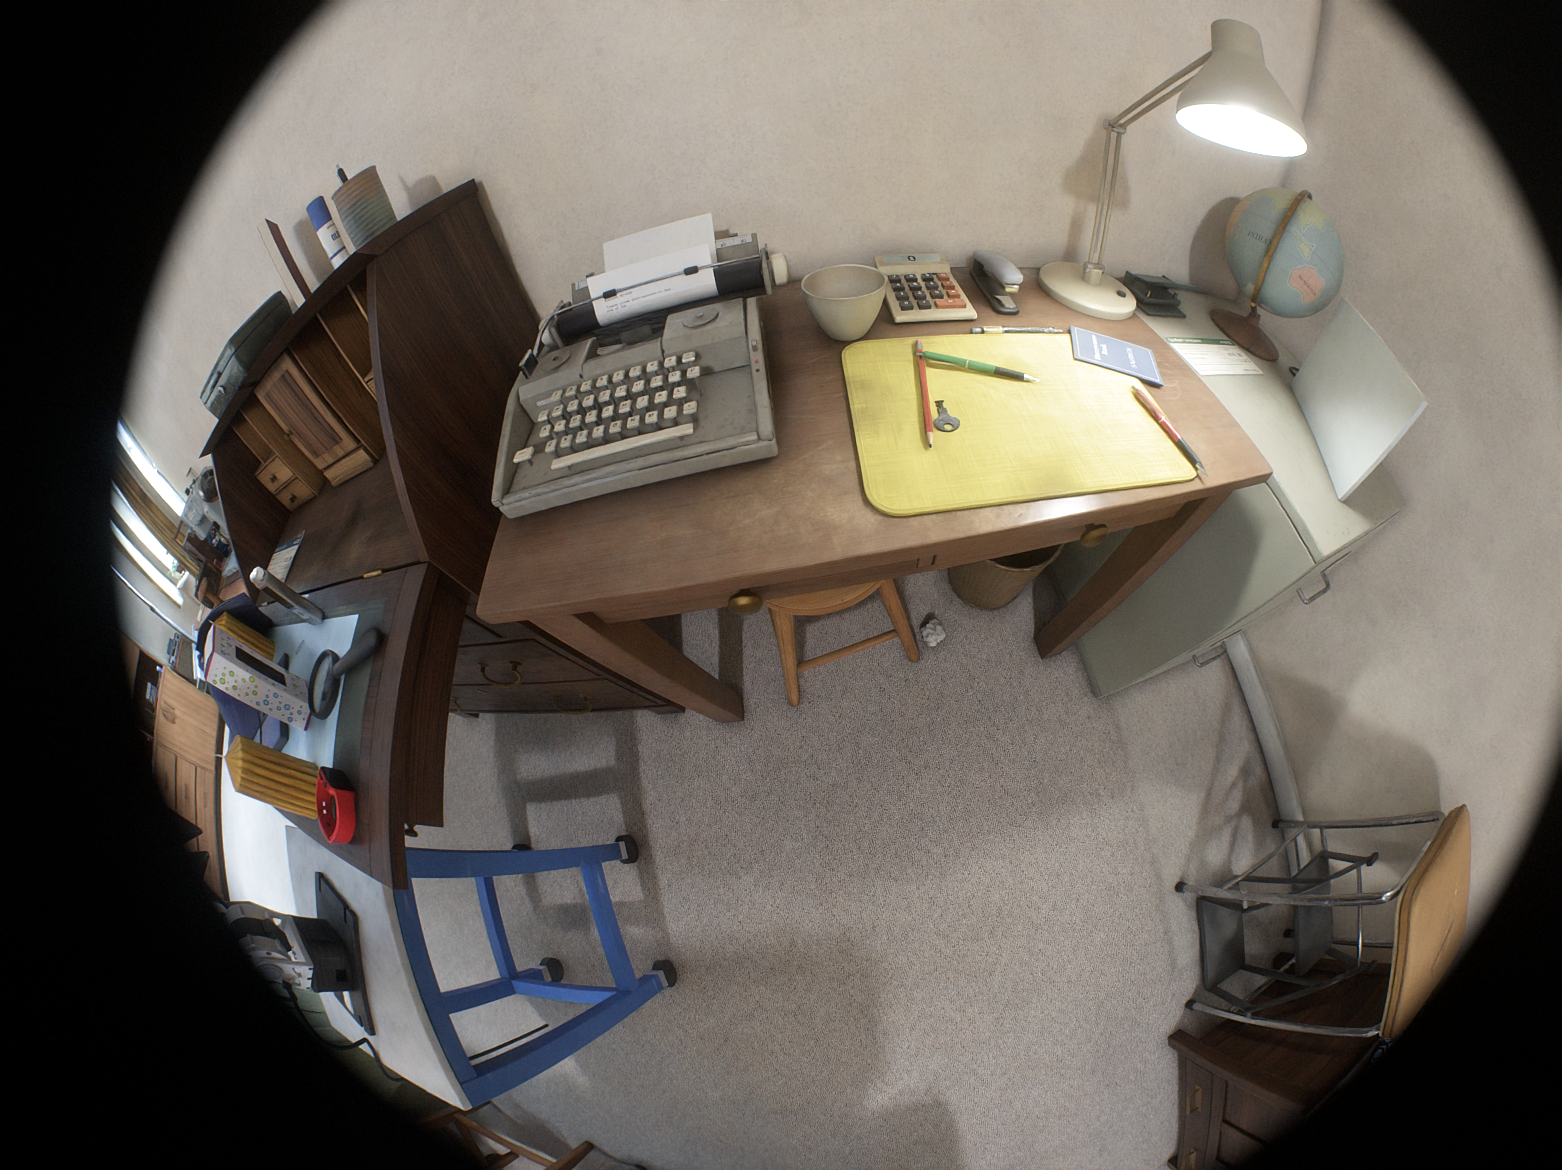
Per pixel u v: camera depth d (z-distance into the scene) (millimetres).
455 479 359
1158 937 534
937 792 817
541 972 444
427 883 547
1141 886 624
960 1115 312
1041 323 513
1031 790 800
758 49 313
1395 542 395
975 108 411
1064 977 527
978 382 431
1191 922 532
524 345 504
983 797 802
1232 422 406
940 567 458
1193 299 651
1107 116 403
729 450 355
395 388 260
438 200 259
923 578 1115
